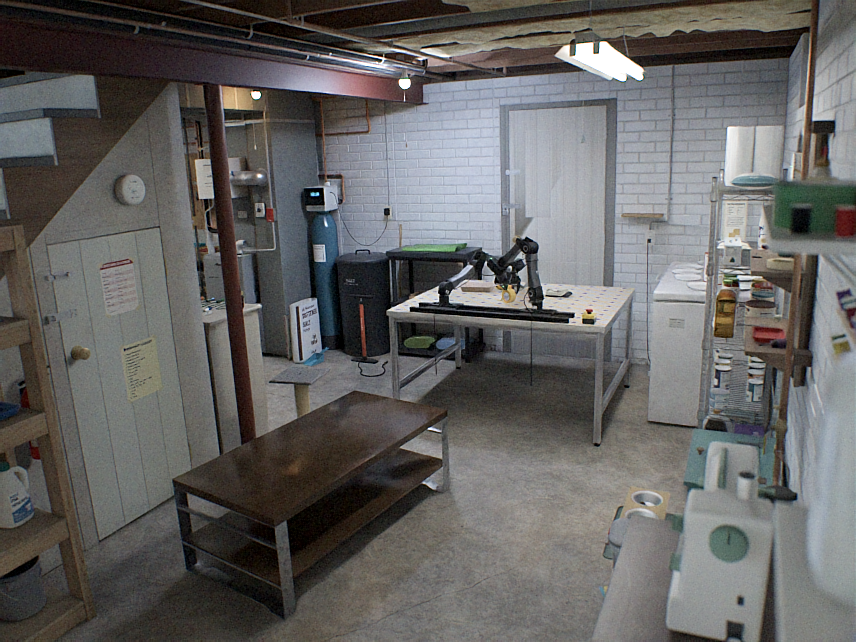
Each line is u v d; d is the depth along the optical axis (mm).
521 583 2680
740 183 2851
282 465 2823
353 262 5558
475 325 4057
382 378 5222
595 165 5080
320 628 2463
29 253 2667
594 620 2442
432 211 5767
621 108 4903
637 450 3807
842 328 1612
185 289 3466
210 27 2723
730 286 3467
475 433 4140
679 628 1311
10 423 2216
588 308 4130
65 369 2852
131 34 2821
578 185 5168
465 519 3174
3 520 2327
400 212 5903
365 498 3085
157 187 3246
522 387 4900
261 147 5456
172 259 3368
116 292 3070
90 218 2917
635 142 4920
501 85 5251
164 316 3346
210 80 3360
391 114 5718
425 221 5817
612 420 4241
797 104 3485
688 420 4046
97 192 2940
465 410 4513
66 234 2813
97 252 2961
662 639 1305
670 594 1316
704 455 2755
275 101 5412
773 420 2909
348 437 3081
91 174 2904
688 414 4038
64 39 2608
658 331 4004
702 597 1275
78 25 2586
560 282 5413
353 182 6034
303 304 5818
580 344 5458
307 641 2396
